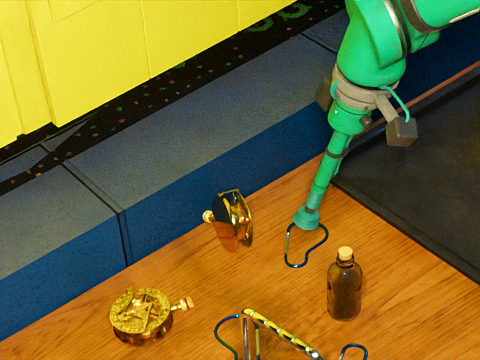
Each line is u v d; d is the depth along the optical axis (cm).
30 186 139.8
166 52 138.4
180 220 141.8
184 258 139.9
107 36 131.3
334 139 124.8
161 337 129.8
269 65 150.9
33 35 126.4
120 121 146.6
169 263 139.6
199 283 136.5
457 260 130.6
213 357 127.9
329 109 123.9
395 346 125.6
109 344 131.4
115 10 129.9
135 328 128.8
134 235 138.2
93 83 134.1
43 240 132.5
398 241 137.1
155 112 147.1
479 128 149.1
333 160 126.8
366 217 140.7
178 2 134.9
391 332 127.1
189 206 141.3
